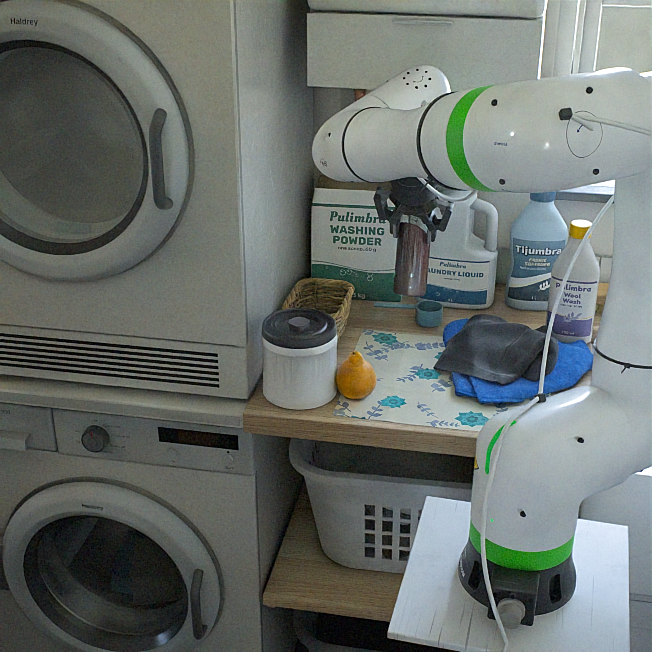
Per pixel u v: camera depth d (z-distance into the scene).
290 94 1.835
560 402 1.248
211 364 1.701
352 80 1.727
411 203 1.640
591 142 1.046
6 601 2.081
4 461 1.910
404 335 1.926
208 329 1.668
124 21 1.462
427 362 1.829
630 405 1.261
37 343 1.749
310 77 1.739
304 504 2.188
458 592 1.306
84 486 1.869
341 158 1.398
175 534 1.860
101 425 1.822
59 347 1.744
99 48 1.440
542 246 1.958
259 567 1.924
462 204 1.944
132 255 1.583
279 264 1.867
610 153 1.066
